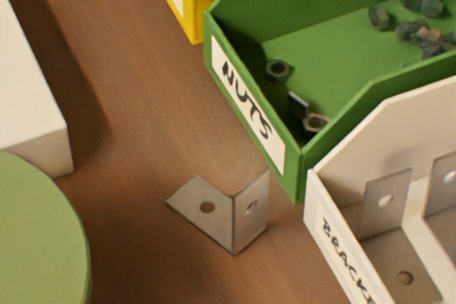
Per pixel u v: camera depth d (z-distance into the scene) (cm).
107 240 47.1
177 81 52.7
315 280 45.9
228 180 49.1
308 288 45.6
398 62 53.1
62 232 38.4
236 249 46.3
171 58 53.6
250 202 44.7
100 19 55.3
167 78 52.8
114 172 49.4
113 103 51.9
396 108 44.0
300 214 47.9
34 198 39.3
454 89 44.7
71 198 48.5
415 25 52.7
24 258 37.8
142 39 54.4
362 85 52.2
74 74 53.0
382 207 45.2
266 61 53.2
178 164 49.6
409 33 52.7
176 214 48.0
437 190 46.0
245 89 48.9
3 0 51.6
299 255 46.6
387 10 55.3
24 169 40.1
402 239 46.6
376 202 44.8
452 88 44.6
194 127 51.0
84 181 49.1
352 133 44.3
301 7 53.3
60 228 38.5
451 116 46.1
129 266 46.3
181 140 50.5
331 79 52.4
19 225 38.6
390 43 53.9
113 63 53.4
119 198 48.5
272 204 48.3
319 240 46.5
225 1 50.7
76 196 48.6
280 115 51.1
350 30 54.4
